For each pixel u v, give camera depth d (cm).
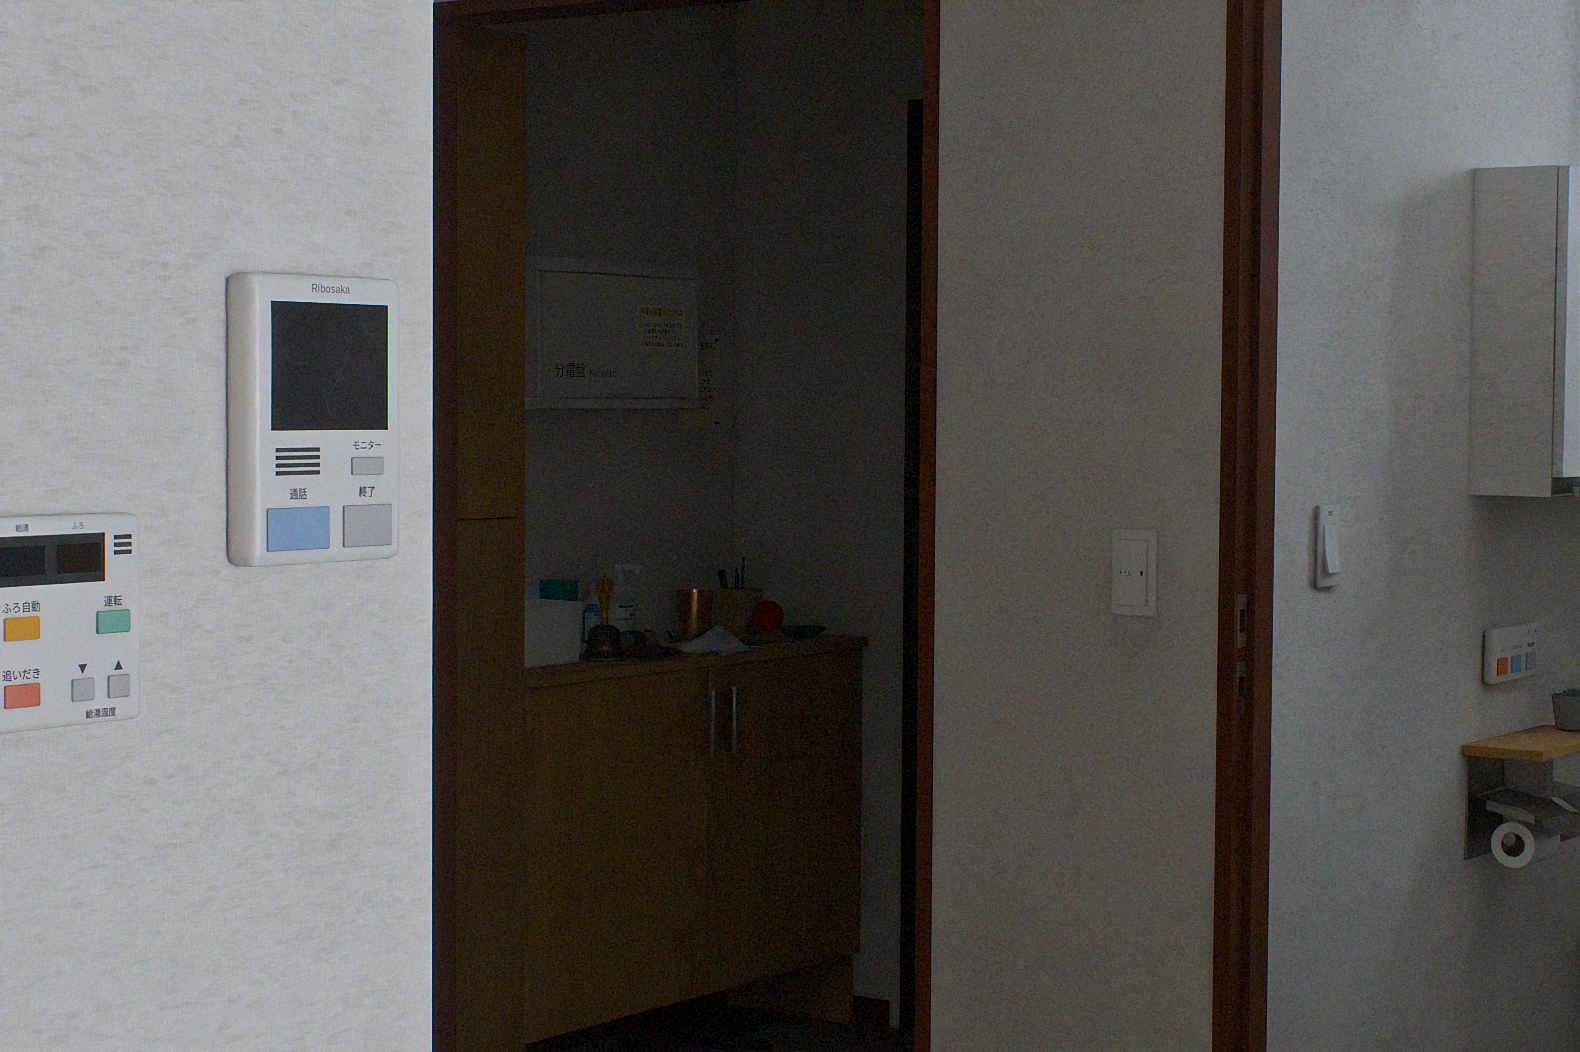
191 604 181.3
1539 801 460.8
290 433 184.5
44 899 172.5
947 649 411.6
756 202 639.0
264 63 184.9
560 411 595.4
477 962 524.7
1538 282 446.1
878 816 625.4
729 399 643.1
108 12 174.2
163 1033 180.6
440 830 480.9
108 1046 177.0
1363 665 423.7
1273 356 390.8
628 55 609.7
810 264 630.9
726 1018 610.9
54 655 170.3
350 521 188.9
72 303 172.7
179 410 180.0
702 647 586.4
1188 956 390.4
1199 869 388.9
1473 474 453.4
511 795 530.9
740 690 588.3
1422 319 437.1
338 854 192.9
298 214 187.8
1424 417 439.0
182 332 180.0
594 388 587.1
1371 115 419.4
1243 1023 389.6
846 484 627.3
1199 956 389.4
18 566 167.8
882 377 620.7
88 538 172.1
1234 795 385.6
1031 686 403.5
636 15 611.4
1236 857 386.8
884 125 618.1
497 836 528.1
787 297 634.9
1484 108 454.2
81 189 173.0
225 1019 184.9
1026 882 405.2
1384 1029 434.4
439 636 479.0
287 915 189.2
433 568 477.3
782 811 601.9
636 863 562.1
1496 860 469.1
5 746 169.7
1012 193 402.5
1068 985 401.7
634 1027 621.5
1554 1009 493.2
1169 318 388.7
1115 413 394.1
